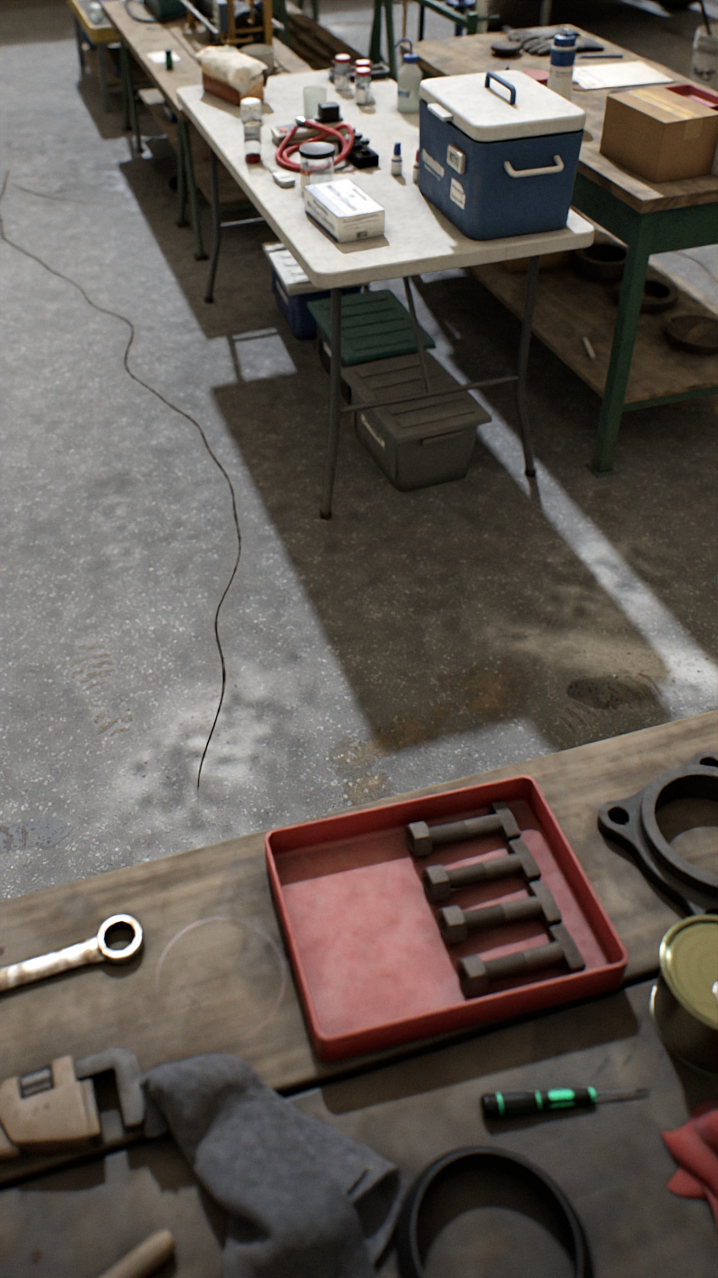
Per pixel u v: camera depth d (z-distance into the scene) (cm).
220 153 313.4
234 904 111.6
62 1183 91.1
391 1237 87.1
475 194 247.0
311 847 115.9
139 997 103.9
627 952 105.9
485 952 105.9
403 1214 87.0
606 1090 95.6
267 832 118.5
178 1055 99.3
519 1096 94.0
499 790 118.2
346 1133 93.5
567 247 256.0
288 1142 90.4
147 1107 92.7
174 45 460.9
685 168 263.3
